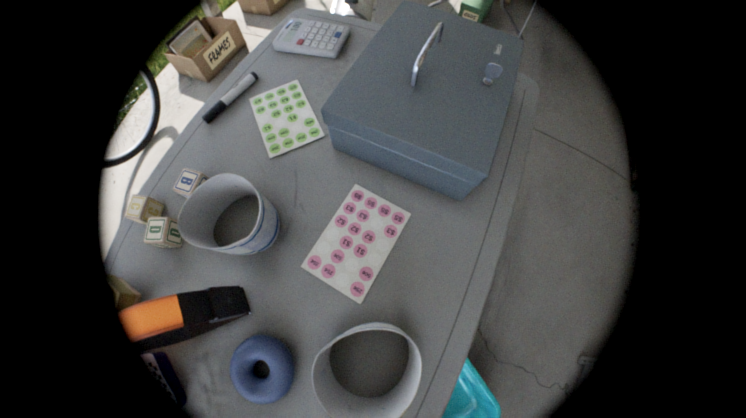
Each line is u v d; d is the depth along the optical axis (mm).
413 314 313
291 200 365
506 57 340
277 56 466
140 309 185
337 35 462
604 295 998
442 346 300
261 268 333
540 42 1559
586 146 1263
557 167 1215
